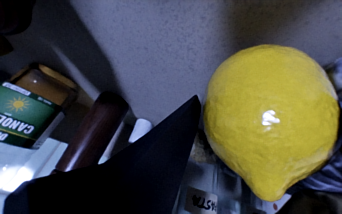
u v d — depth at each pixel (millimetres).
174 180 61
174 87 138
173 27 84
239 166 51
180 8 74
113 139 292
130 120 286
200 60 100
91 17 95
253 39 76
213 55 93
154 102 180
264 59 50
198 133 213
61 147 262
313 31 65
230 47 84
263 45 59
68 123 266
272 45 57
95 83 183
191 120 67
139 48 107
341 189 71
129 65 129
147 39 97
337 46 68
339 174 59
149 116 232
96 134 165
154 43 98
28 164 233
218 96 57
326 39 67
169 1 72
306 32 67
